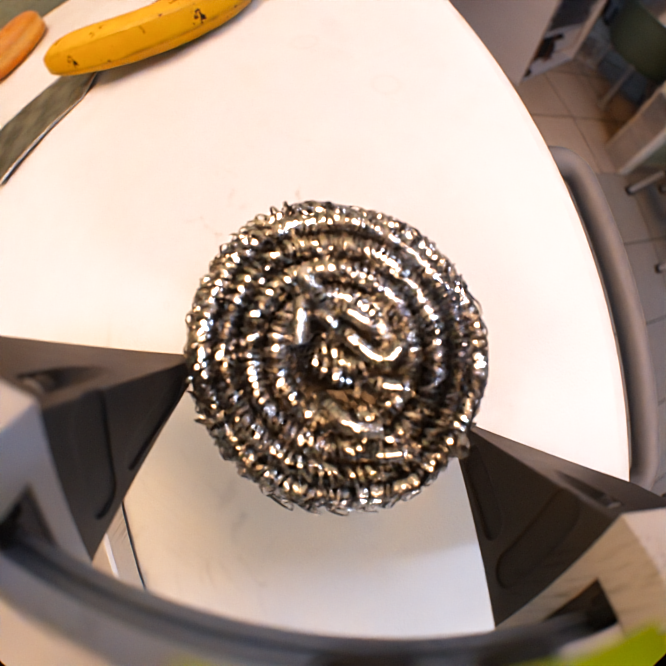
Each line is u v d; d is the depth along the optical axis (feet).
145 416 0.206
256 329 0.239
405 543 0.342
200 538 0.359
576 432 0.342
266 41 0.464
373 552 0.343
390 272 0.243
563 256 0.374
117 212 0.432
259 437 0.229
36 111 0.491
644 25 1.776
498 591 0.171
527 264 0.377
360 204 0.402
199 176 0.427
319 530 0.352
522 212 0.386
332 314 0.240
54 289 0.425
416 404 0.232
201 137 0.438
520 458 0.218
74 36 0.361
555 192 0.387
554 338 0.362
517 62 3.157
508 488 0.212
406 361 0.240
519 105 0.414
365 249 0.245
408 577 0.334
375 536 0.346
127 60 0.436
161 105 0.459
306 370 0.271
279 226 0.249
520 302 0.371
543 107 3.409
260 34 0.469
